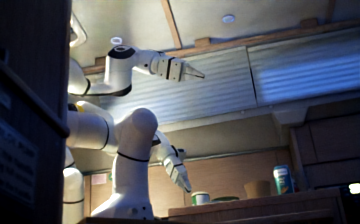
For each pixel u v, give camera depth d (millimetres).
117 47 1605
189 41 2525
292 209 1593
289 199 1608
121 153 1369
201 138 2758
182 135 2730
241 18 2378
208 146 2819
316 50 2553
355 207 2007
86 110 2023
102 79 2718
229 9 2303
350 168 2488
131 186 1324
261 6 2303
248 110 2600
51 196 520
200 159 2911
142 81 2687
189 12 2297
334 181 2470
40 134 516
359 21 2362
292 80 2555
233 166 2810
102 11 2233
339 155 2513
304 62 2554
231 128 2699
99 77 2707
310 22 2413
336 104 2574
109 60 1576
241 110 2606
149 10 2257
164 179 2842
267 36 2425
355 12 2415
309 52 2555
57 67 827
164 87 2665
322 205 1583
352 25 2520
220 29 2449
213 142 2791
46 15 812
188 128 2675
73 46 2455
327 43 2543
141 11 2258
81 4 2174
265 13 2357
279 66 2571
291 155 2778
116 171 1362
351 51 2520
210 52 2643
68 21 906
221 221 1613
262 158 2804
